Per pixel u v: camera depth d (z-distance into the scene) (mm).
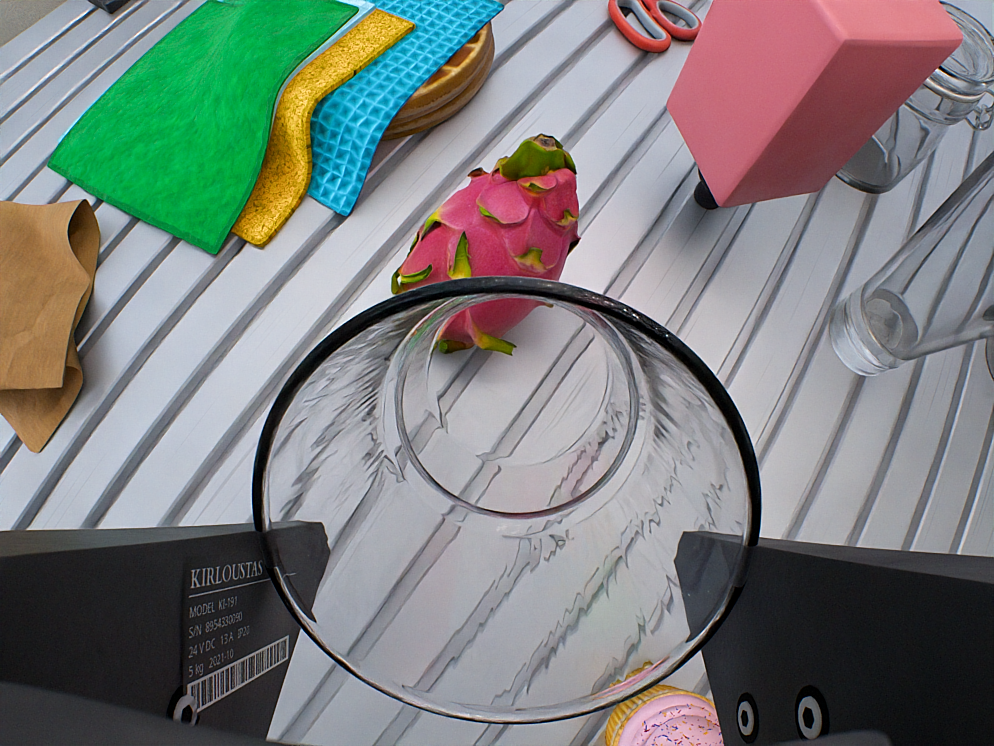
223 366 295
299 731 253
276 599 86
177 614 57
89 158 323
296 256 319
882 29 161
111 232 315
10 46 363
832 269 338
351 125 303
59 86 352
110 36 369
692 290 339
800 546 73
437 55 317
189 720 55
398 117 316
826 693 52
